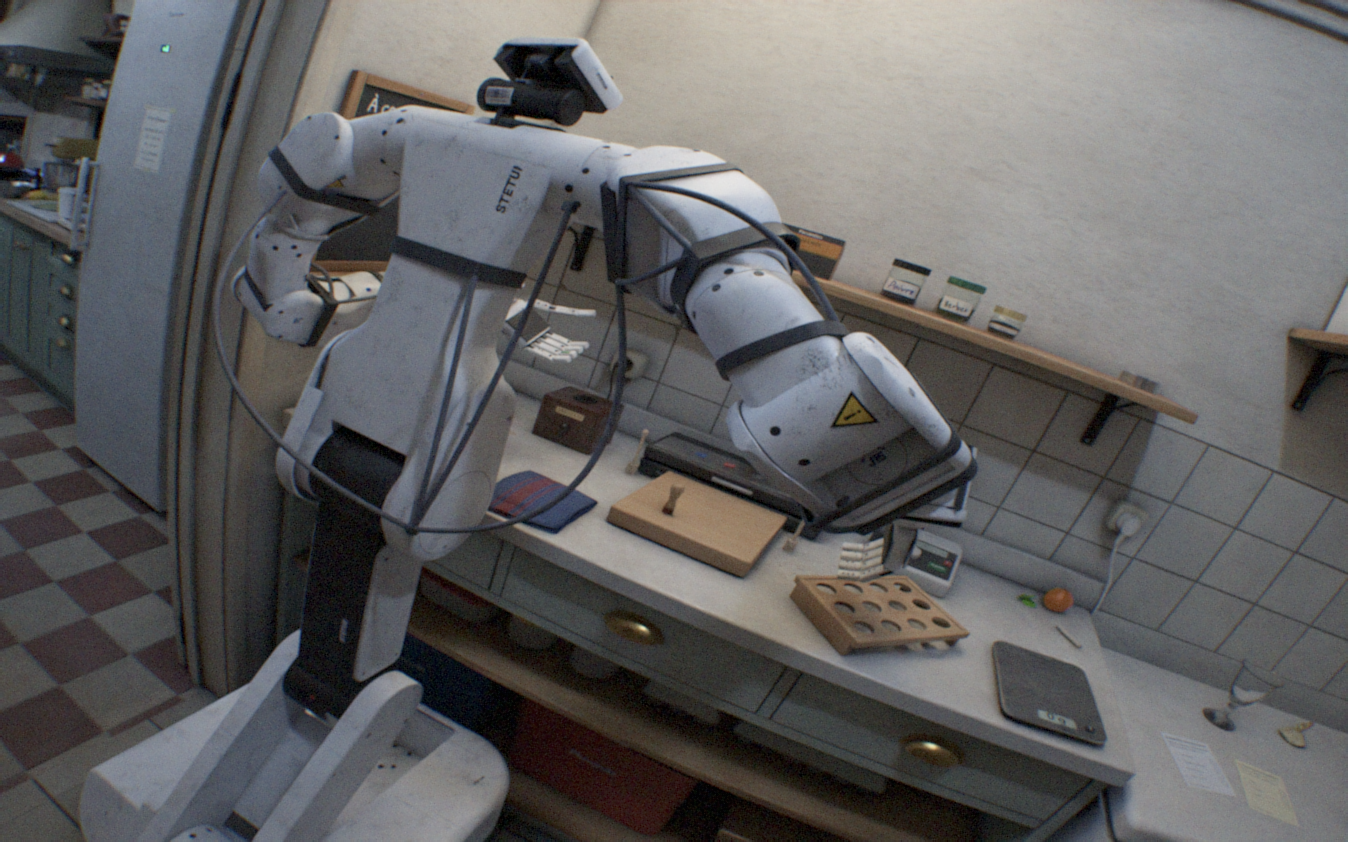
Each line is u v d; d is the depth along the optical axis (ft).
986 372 4.159
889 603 3.605
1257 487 3.649
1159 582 4.012
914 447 1.683
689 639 3.280
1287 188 3.192
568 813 4.253
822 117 4.125
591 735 4.117
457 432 2.284
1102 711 2.966
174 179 5.035
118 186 5.403
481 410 2.151
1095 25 3.359
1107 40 3.361
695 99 4.381
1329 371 3.199
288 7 2.777
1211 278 3.508
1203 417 3.704
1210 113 3.256
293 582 4.472
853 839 3.294
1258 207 3.292
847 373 1.500
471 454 2.430
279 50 2.852
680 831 4.333
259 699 2.764
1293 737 3.201
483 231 2.166
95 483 6.481
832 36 3.954
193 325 3.445
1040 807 2.814
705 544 3.481
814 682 3.092
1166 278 3.613
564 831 4.114
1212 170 3.345
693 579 3.334
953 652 3.245
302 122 2.306
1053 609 3.985
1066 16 3.406
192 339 3.475
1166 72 3.286
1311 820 2.468
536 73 2.266
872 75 3.940
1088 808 2.784
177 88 4.820
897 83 3.900
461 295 2.231
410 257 2.256
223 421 3.582
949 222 4.019
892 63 3.874
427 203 2.223
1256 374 3.521
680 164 1.874
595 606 3.435
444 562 3.751
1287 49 2.951
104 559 5.457
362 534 2.500
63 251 6.611
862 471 1.741
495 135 2.139
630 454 4.731
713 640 3.232
